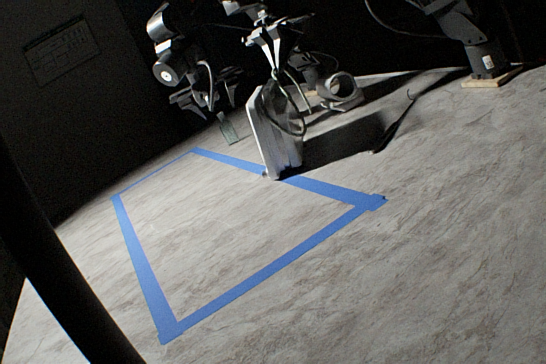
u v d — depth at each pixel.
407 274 0.358
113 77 2.696
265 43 0.806
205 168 1.010
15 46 2.420
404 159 0.571
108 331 0.146
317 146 0.788
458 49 2.989
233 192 0.763
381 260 0.394
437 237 0.384
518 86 0.615
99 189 1.443
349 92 0.920
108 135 2.732
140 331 0.461
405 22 3.096
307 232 0.510
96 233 0.932
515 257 0.308
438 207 0.429
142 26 2.295
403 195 0.486
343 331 0.330
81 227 1.055
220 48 2.473
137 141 2.807
